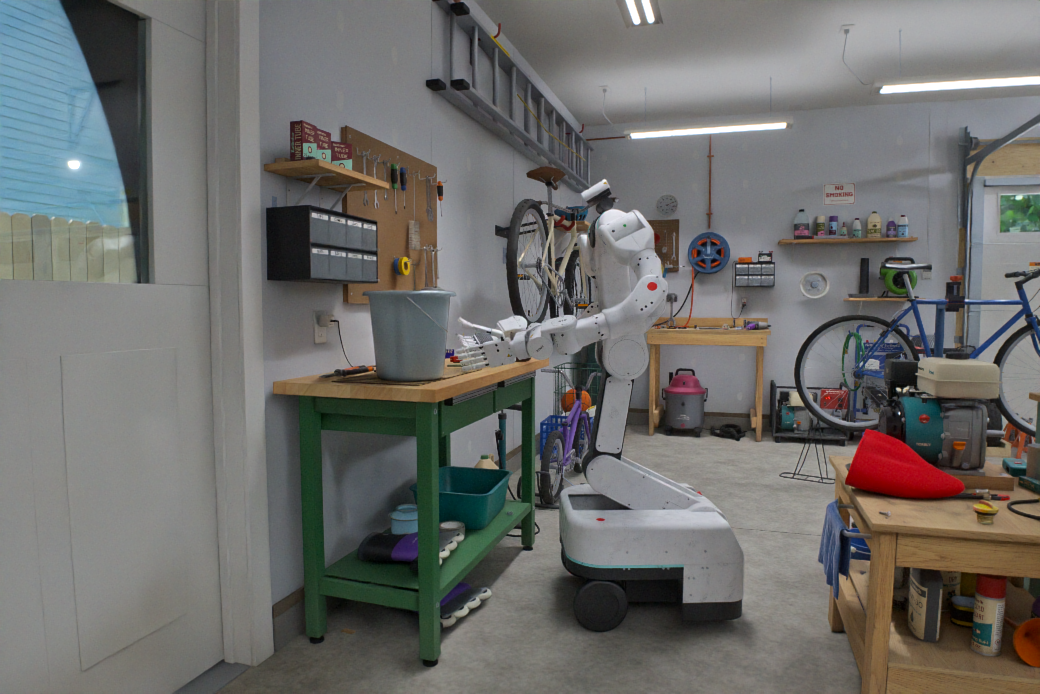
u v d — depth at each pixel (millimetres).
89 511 1539
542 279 3408
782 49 4164
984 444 1779
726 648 2072
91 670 1545
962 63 4299
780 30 3870
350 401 2012
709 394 5860
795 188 5521
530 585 2567
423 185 2947
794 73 4598
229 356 1906
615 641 2127
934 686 1515
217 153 1871
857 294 5192
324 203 2278
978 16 3575
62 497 1477
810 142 5460
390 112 2697
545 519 3372
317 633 2095
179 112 1777
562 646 2097
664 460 4657
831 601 2186
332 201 2323
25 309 1387
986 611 1555
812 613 2300
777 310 5632
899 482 1706
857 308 5424
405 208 2791
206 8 1846
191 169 1826
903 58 4252
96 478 1557
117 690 1615
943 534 1474
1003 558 1454
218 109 1866
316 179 2049
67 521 1489
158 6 1691
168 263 1760
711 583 2160
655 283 1927
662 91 5047
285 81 2056
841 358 5491
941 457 1807
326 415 2104
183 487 1825
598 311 2431
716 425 5841
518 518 2748
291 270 1972
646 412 6037
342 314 2402
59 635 1467
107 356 1582
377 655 2037
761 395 5239
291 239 1965
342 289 2398
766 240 5625
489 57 3764
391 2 2676
